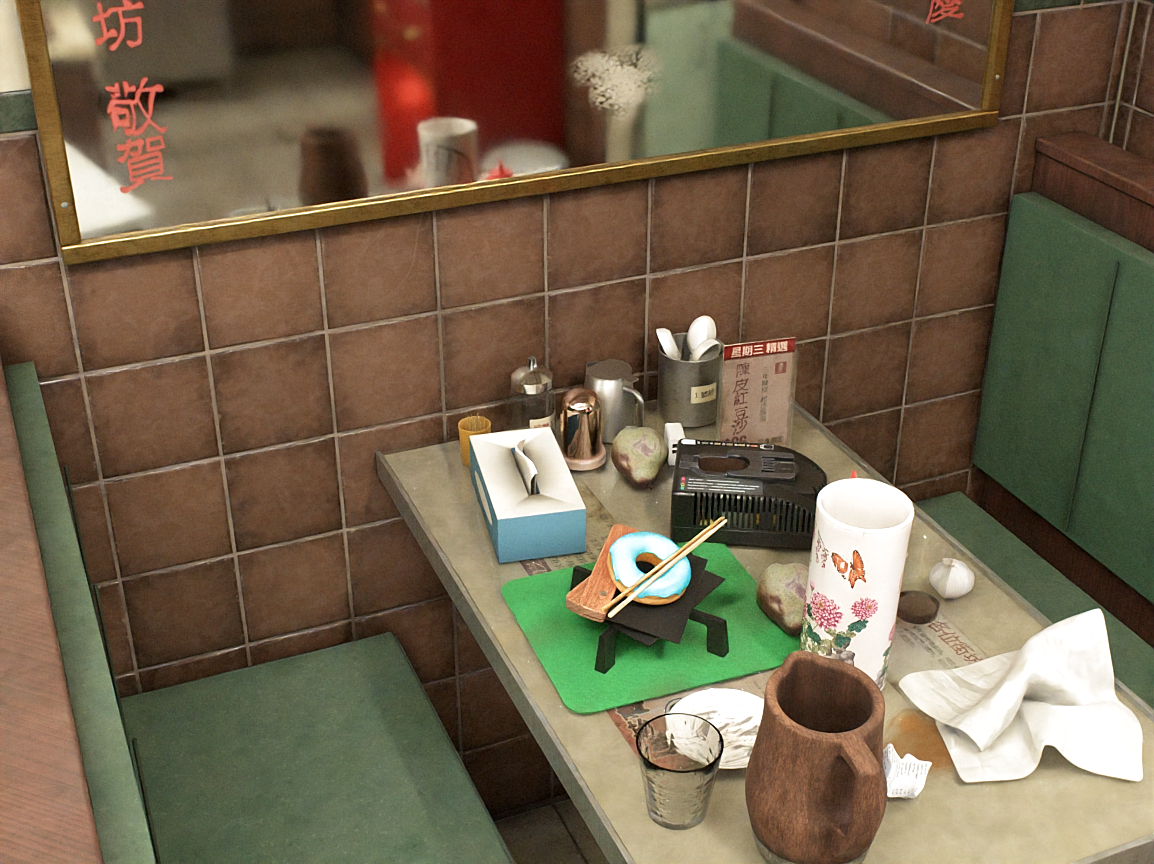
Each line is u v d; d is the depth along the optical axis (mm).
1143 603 2272
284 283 1913
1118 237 2150
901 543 1524
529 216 2007
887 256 2280
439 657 2295
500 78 1888
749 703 1591
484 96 1890
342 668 2142
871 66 2097
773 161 2121
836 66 2075
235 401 1962
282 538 2086
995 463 2480
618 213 2060
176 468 1974
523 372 2032
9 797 1046
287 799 1912
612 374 2065
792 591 1690
